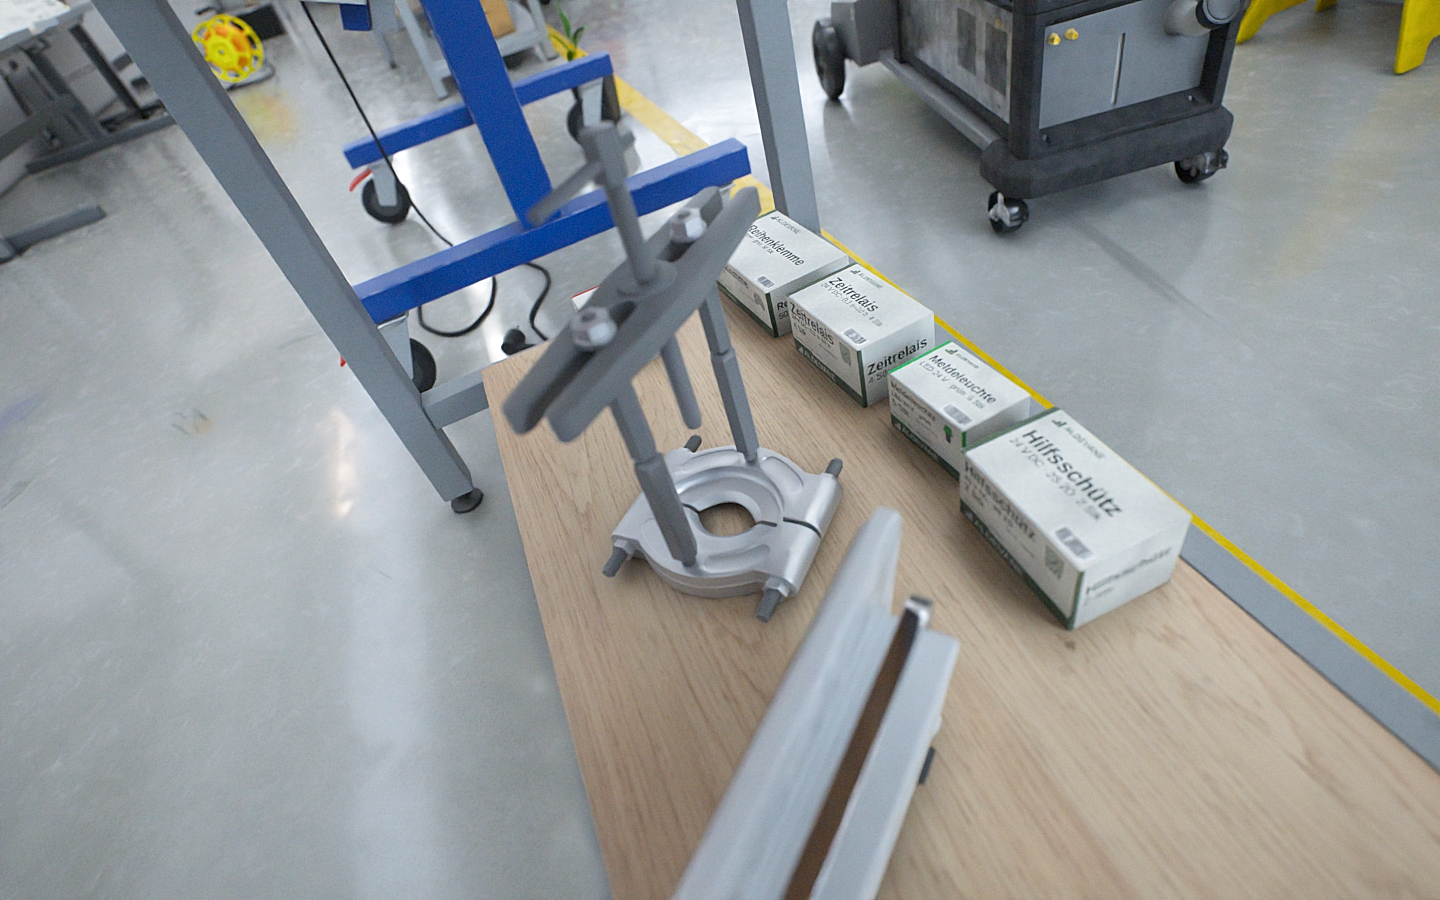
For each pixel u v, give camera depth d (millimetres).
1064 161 1103
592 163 394
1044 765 432
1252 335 929
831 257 791
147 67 620
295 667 886
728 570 555
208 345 1645
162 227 2445
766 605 536
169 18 615
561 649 572
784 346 795
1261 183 1170
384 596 941
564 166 1953
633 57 2627
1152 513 459
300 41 5100
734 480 638
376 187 1853
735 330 839
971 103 1252
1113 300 1041
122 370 1655
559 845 661
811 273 781
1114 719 441
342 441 1228
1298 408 828
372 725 800
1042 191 1119
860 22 1611
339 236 1966
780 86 837
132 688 922
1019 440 528
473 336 1386
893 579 422
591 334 412
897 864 412
